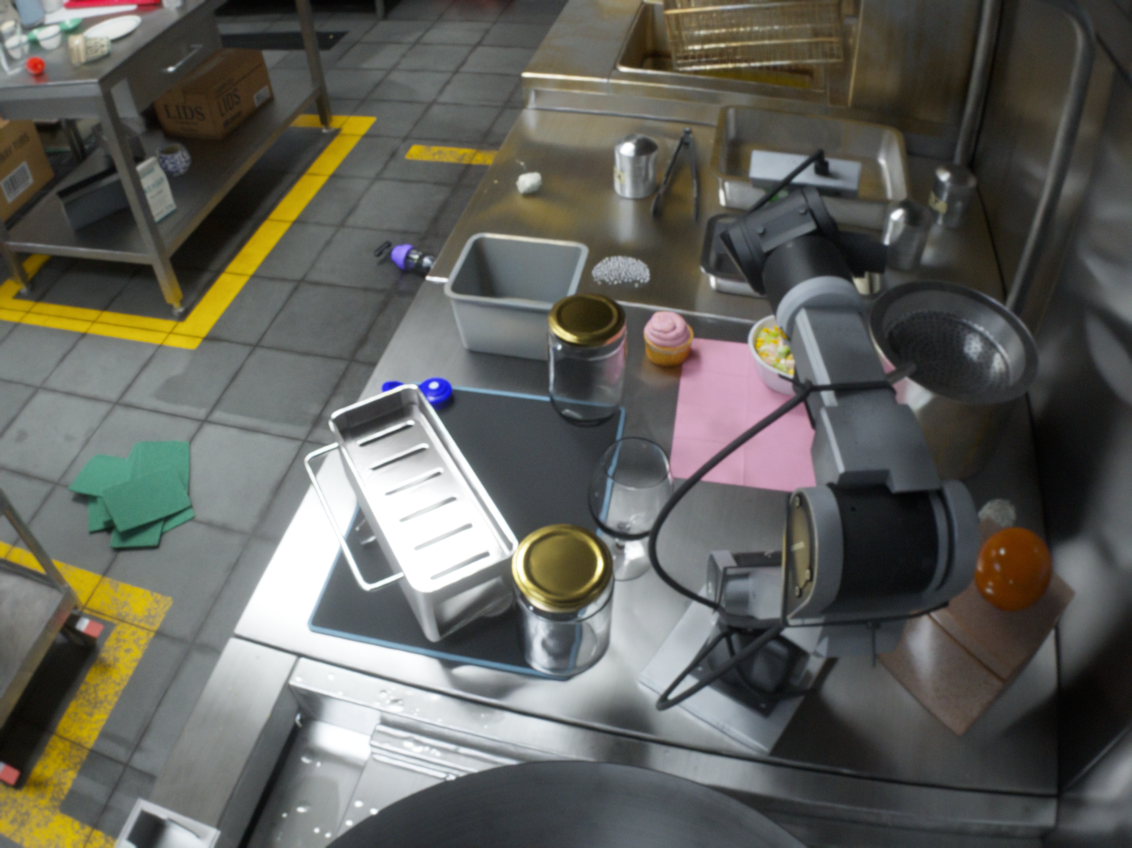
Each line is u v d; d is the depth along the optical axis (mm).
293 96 3106
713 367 1088
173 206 2601
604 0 1834
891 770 703
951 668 684
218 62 2944
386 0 4387
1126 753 534
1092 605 691
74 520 2055
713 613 701
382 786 796
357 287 2599
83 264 2861
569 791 618
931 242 1238
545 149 1505
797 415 1018
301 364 2380
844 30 1542
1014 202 1123
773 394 1046
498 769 622
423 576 804
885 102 1378
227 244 2840
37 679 1740
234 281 2686
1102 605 667
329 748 862
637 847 605
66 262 2885
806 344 501
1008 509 847
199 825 729
